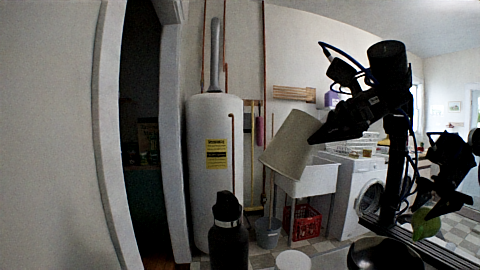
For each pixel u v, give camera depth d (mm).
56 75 174
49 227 156
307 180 1607
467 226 1336
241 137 1535
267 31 1848
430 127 2519
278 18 1845
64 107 199
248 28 1803
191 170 1478
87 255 224
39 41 130
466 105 1761
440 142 293
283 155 284
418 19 1437
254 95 1935
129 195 1428
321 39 1988
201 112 1343
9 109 106
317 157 2040
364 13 1684
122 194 366
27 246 115
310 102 2062
